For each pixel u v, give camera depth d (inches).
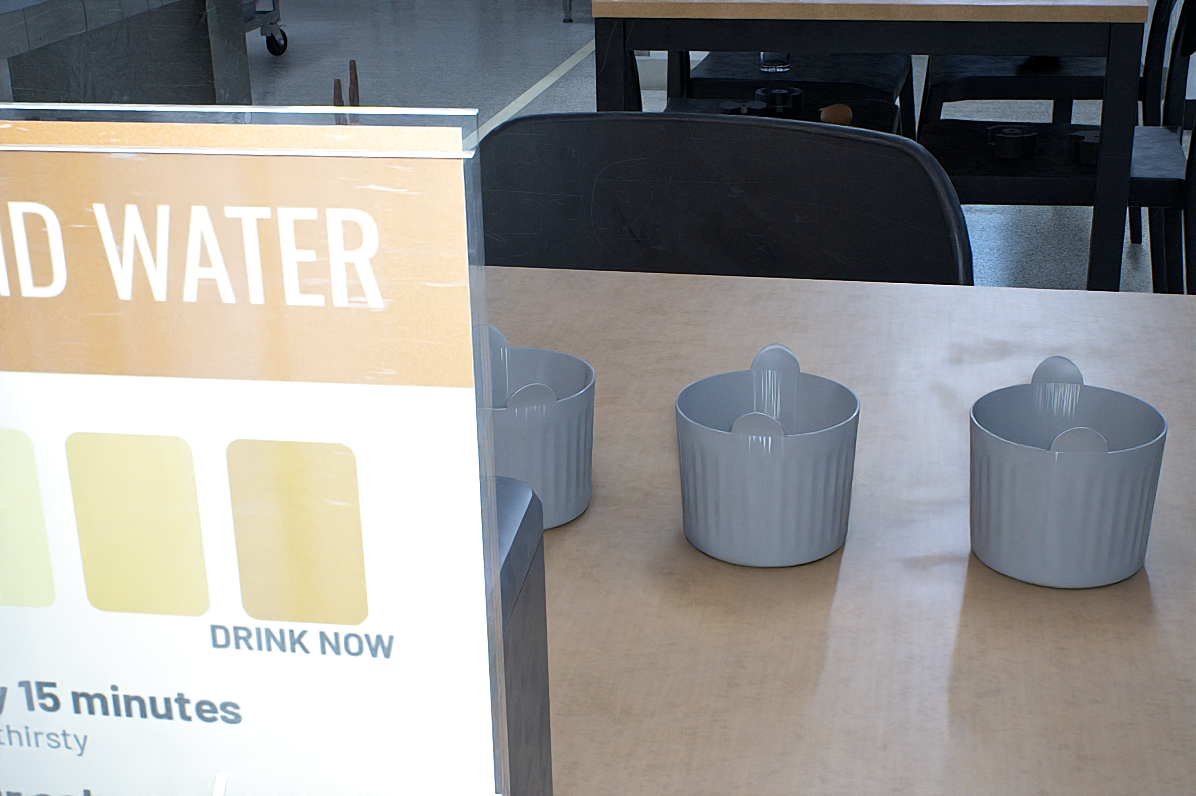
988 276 145.03
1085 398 33.40
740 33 100.36
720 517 32.33
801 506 31.99
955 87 133.85
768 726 27.38
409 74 236.98
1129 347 43.47
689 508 33.06
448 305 14.98
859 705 27.91
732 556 32.54
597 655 29.59
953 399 40.41
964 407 39.92
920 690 28.30
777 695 28.24
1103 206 99.20
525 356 36.13
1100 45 96.28
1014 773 26.02
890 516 34.52
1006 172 105.52
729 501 32.09
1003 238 155.55
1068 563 31.19
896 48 98.74
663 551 33.27
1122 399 32.92
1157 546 33.03
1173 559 32.51
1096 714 27.52
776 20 99.64
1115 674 28.65
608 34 101.82
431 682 16.42
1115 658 29.14
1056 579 31.36
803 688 28.43
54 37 160.99
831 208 57.82
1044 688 28.28
